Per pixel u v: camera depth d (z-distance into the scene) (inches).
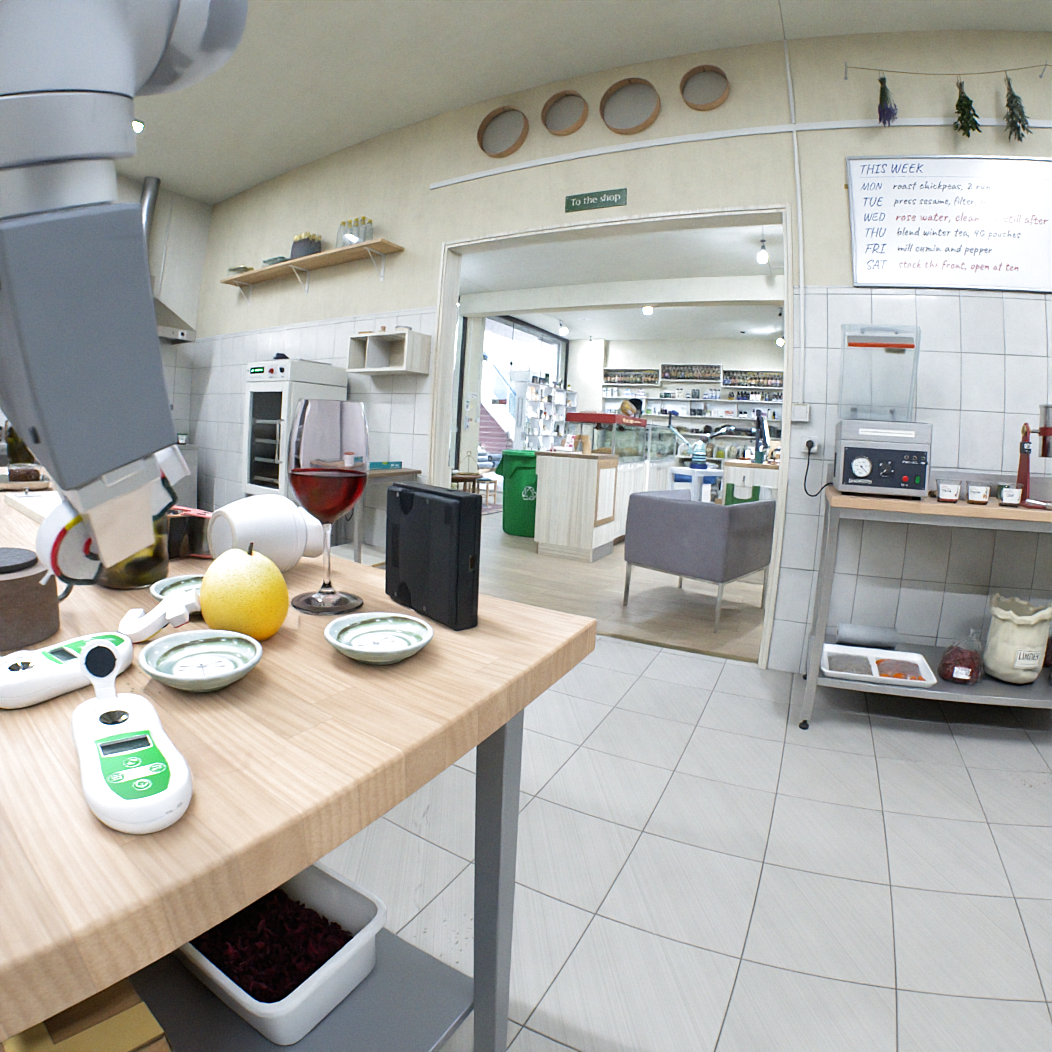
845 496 68.95
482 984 22.14
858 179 85.22
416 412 131.95
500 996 22.13
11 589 12.93
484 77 114.22
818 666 69.72
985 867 36.59
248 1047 16.80
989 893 33.09
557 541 183.60
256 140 139.73
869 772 57.37
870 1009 24.83
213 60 6.31
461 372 346.02
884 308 84.27
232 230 176.80
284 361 123.90
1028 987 21.86
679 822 51.16
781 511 92.45
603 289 292.03
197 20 5.50
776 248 213.05
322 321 149.55
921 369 81.40
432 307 130.07
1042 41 65.55
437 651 18.64
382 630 19.13
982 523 59.88
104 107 4.89
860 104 84.28
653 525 125.39
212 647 15.43
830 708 75.97
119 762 8.36
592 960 33.00
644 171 105.14
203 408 181.91
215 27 5.82
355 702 14.28
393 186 137.88
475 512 21.14
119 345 5.65
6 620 12.66
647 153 104.77
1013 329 73.44
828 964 30.06
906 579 82.10
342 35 96.64
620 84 106.08
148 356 6.05
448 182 128.22
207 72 6.50
